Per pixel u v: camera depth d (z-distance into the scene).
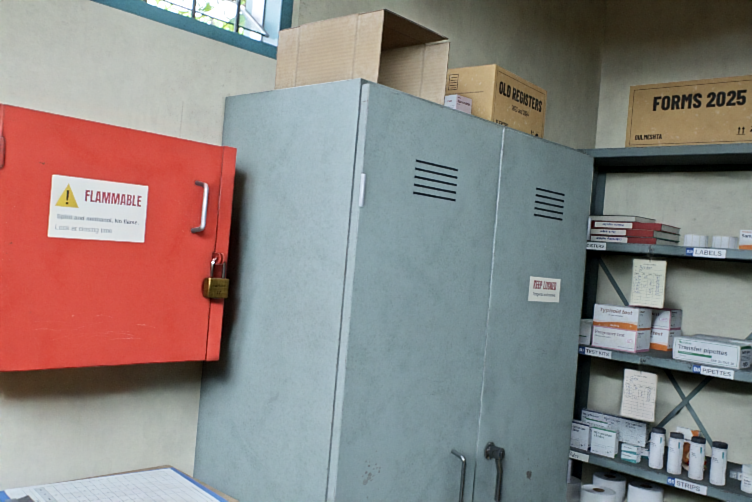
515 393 1.786
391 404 1.453
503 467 1.765
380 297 1.412
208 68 1.639
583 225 1.989
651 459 2.385
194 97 1.617
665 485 2.712
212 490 1.343
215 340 1.440
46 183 1.185
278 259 1.500
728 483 2.270
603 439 2.490
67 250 1.216
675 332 2.617
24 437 1.390
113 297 1.280
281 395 1.467
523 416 1.819
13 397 1.372
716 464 2.245
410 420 1.499
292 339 1.455
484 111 1.845
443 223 1.542
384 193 1.404
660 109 2.448
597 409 2.909
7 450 1.369
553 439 1.935
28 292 1.174
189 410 1.653
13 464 1.378
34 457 1.406
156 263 1.337
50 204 1.191
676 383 2.694
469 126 1.589
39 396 1.407
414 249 1.478
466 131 1.583
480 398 1.683
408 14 2.115
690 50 2.750
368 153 1.366
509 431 1.776
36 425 1.406
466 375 1.633
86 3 1.430
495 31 2.433
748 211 2.577
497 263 1.698
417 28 1.549
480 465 1.693
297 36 1.603
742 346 2.235
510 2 2.488
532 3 2.587
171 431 1.622
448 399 1.589
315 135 1.447
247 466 1.526
